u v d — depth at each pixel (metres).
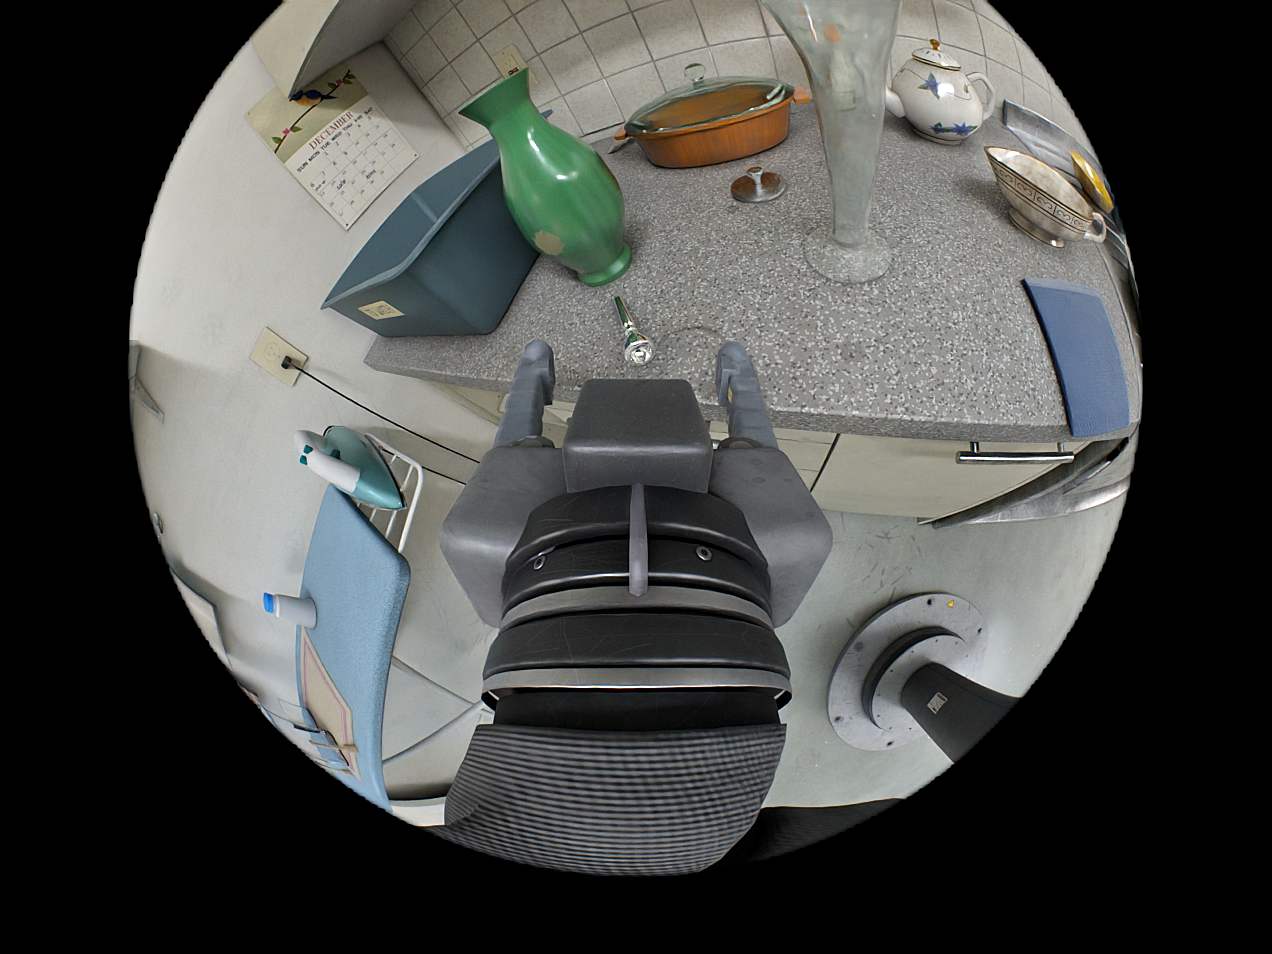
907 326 0.206
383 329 0.514
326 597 0.332
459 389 0.786
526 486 0.081
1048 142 0.184
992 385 0.154
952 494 0.416
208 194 0.198
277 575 0.352
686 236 0.353
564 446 0.066
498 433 0.128
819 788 0.342
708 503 0.067
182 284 0.190
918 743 0.286
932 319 0.198
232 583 0.230
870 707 0.432
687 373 0.264
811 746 0.481
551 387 0.200
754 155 0.397
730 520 0.065
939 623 0.514
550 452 0.096
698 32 0.406
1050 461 0.144
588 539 0.063
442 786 0.441
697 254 0.331
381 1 0.232
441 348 0.445
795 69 0.414
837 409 0.202
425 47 0.465
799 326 0.245
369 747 0.156
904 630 0.560
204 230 0.217
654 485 0.068
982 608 0.474
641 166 0.497
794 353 0.236
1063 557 0.326
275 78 0.212
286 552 0.389
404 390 0.695
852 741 0.414
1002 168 0.155
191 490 0.199
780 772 0.451
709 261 0.319
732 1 0.334
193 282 0.219
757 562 0.063
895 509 0.603
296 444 0.348
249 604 0.251
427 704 0.595
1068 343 0.117
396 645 0.579
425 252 0.287
